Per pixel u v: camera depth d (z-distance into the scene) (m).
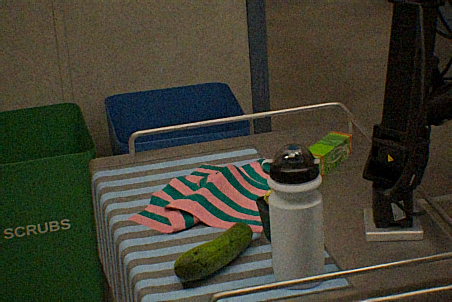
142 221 2.068
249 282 1.873
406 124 1.920
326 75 5.054
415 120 1.928
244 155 2.282
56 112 3.570
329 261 1.916
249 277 1.887
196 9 3.603
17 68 3.545
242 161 2.260
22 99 3.581
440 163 4.254
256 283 1.869
